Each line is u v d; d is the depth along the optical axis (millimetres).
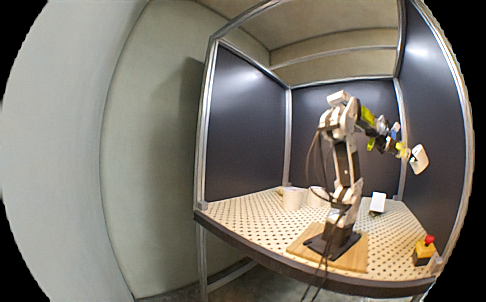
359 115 321
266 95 1124
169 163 845
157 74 748
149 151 756
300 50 1292
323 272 245
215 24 1004
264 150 1118
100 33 148
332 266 252
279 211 702
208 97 711
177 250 858
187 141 928
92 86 244
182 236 895
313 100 1192
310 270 265
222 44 779
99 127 487
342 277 205
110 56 342
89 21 78
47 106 59
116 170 619
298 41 1298
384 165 731
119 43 406
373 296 108
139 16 566
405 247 173
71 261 67
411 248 147
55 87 68
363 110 335
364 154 863
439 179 145
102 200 549
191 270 924
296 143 1309
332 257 270
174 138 864
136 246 658
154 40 690
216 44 719
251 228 521
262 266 1230
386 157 721
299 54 1305
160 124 796
